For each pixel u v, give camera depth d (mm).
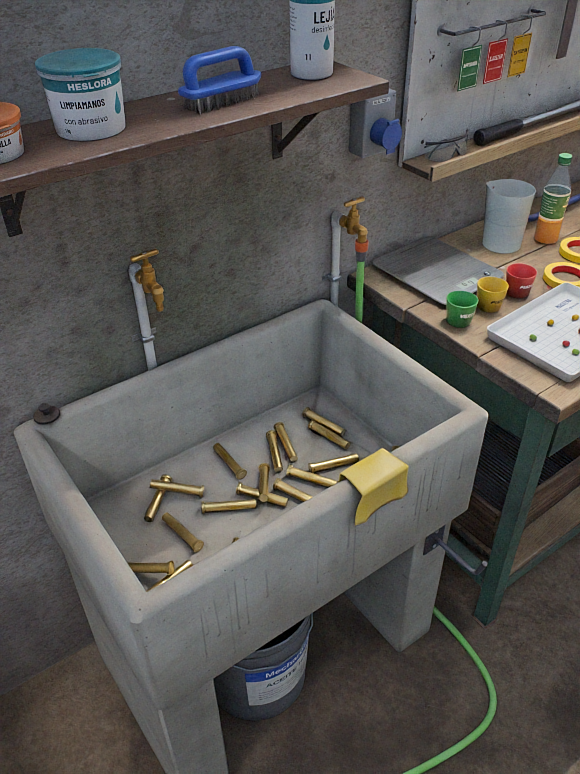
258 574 1205
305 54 1275
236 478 1623
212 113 1174
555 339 1544
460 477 1489
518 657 1915
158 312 1509
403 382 1558
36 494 1508
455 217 1952
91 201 1287
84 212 1290
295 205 1583
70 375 1458
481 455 2109
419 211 1848
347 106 1526
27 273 1285
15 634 1763
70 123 1067
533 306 1629
